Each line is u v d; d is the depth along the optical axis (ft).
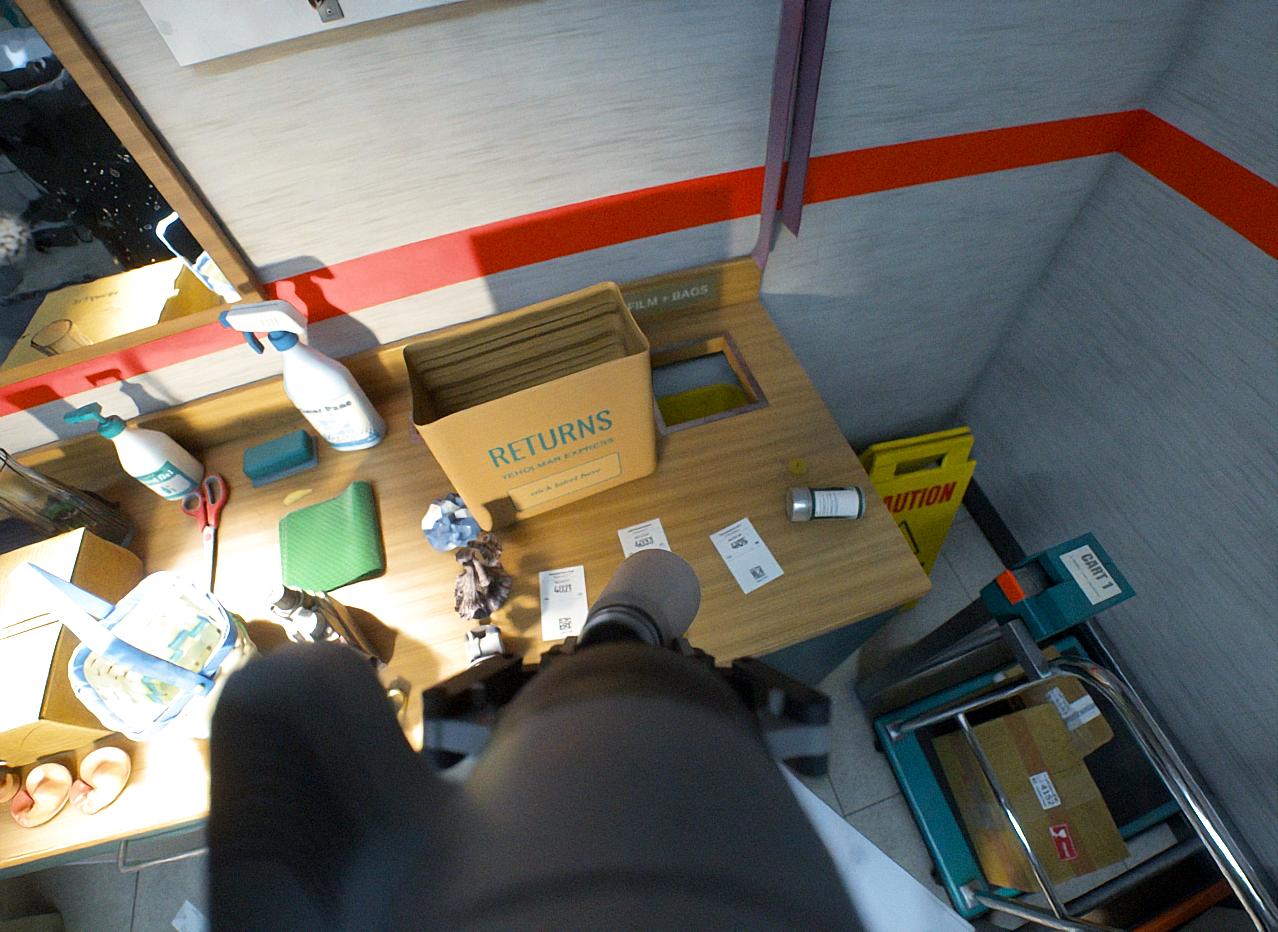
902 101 2.406
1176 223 2.799
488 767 0.278
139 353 2.292
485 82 1.898
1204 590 3.155
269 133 1.803
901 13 2.074
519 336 2.120
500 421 1.867
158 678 1.552
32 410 2.326
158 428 2.577
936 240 3.220
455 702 0.547
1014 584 2.118
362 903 0.255
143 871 3.958
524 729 0.309
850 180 2.699
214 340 2.371
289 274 2.249
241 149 1.812
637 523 2.383
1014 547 4.830
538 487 2.261
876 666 4.618
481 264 2.512
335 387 2.336
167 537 2.475
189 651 2.141
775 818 0.220
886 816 3.975
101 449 2.559
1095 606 2.030
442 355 2.050
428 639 2.144
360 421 2.537
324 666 0.283
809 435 2.584
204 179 1.846
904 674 3.582
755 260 2.863
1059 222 3.384
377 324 2.597
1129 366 3.321
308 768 0.260
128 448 2.297
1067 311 3.673
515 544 2.360
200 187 1.862
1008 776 3.159
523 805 0.215
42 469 2.531
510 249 2.495
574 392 1.893
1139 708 1.703
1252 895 1.388
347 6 1.541
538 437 2.010
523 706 0.368
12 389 2.209
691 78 2.092
